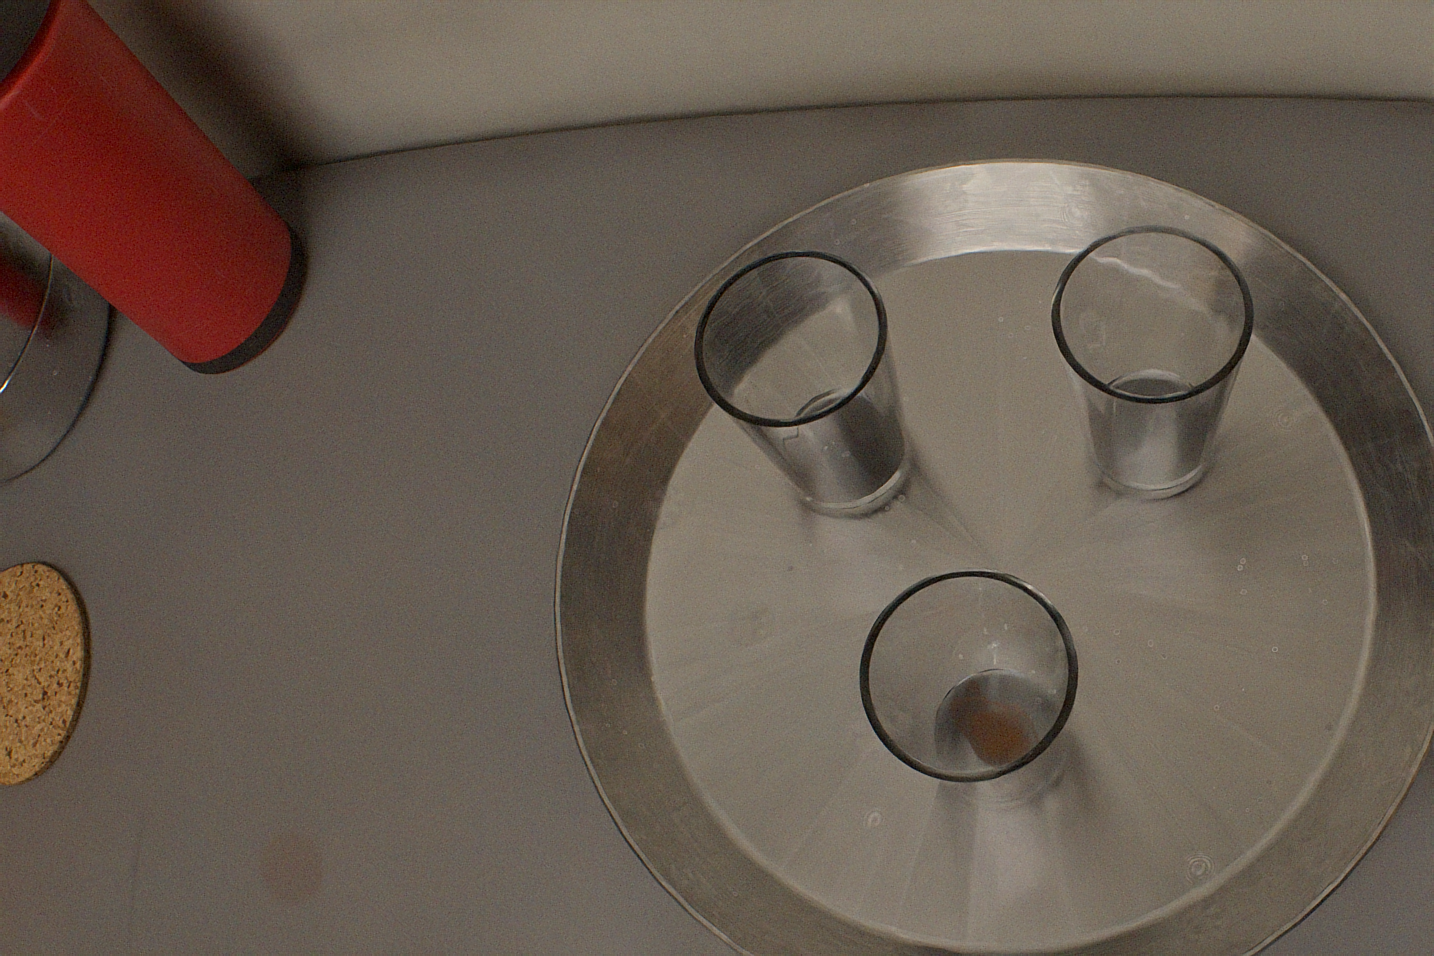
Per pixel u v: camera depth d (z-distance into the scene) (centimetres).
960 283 49.7
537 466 48.2
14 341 43.7
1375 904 43.3
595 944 43.3
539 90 50.5
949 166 48.5
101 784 44.9
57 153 34.6
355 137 51.9
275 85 47.5
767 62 50.0
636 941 43.3
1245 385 48.3
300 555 47.5
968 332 49.1
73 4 33.3
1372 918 43.1
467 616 46.6
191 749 45.3
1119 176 48.3
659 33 47.8
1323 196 50.6
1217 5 47.4
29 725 45.0
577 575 44.8
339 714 45.7
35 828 44.4
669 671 45.8
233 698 45.9
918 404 48.4
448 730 45.4
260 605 46.9
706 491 47.6
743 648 46.0
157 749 45.3
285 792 44.8
